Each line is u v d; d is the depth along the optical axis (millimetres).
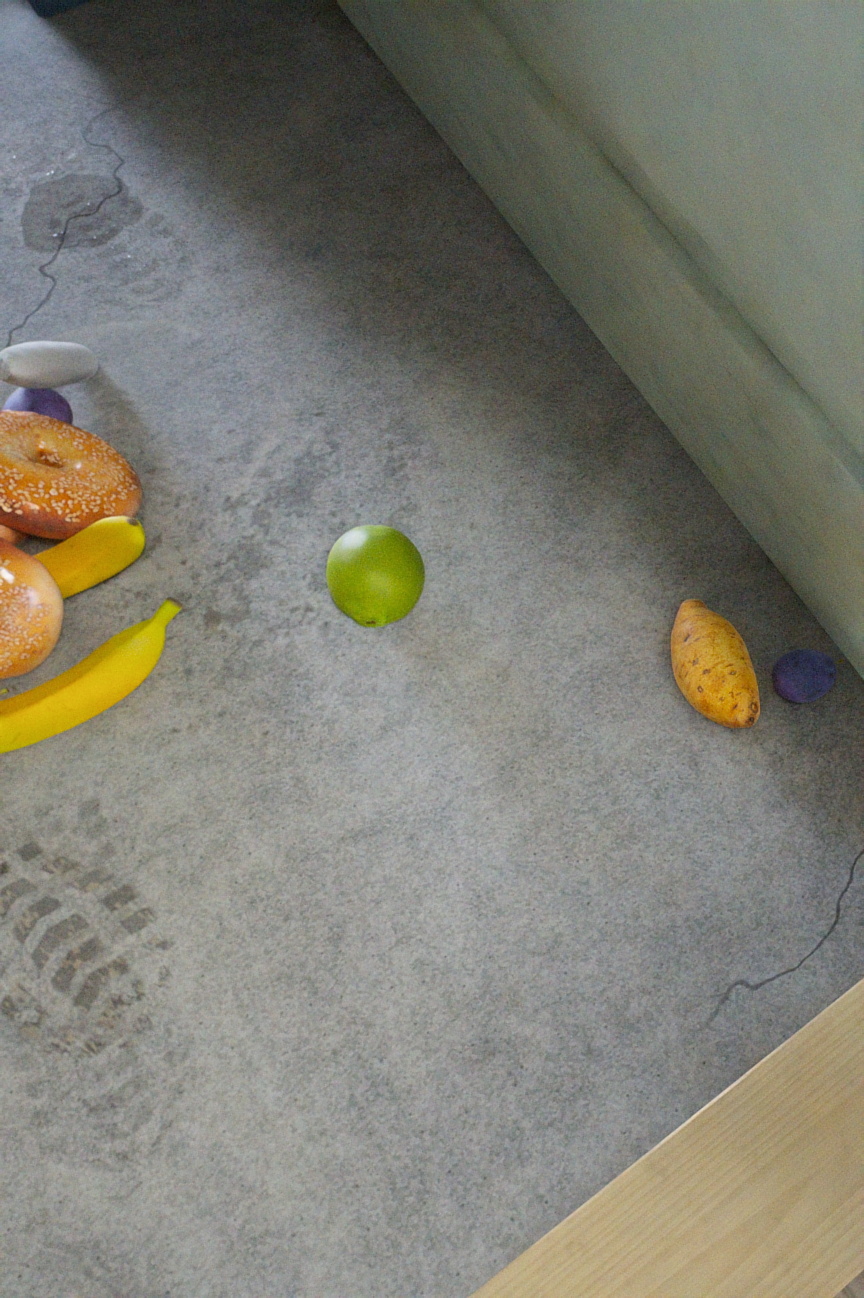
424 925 590
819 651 646
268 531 685
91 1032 556
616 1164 548
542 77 559
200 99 838
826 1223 540
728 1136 554
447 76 694
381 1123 548
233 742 626
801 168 357
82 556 621
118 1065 551
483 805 620
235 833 604
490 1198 537
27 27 858
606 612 677
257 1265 519
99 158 806
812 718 657
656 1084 565
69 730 622
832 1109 563
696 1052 573
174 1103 545
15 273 756
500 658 659
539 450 724
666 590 687
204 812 608
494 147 694
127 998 564
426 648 659
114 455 667
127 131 819
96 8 873
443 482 709
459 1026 570
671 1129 556
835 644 679
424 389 739
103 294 754
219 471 701
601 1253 528
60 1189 526
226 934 581
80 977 567
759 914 605
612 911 600
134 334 741
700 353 561
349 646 656
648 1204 538
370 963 580
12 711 584
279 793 615
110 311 748
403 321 762
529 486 712
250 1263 519
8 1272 511
